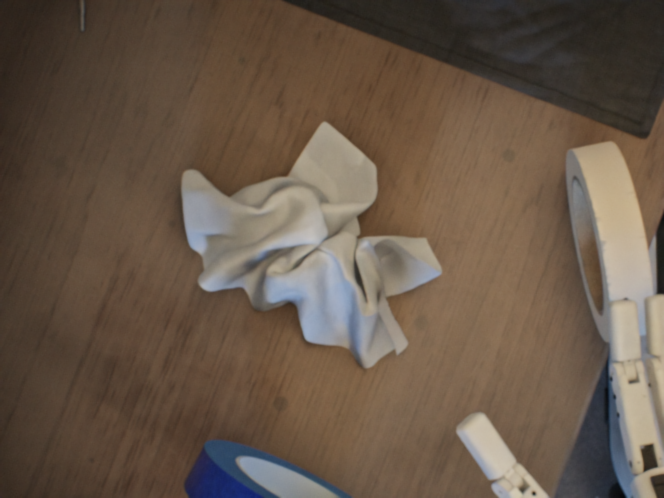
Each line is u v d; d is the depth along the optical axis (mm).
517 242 691
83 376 687
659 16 695
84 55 694
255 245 646
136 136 692
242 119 693
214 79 694
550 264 691
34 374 687
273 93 694
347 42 695
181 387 687
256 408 687
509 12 695
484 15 695
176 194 691
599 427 1425
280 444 686
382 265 686
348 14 695
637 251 579
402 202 692
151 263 690
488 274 690
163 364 687
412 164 692
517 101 694
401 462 686
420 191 692
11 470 685
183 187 667
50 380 687
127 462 685
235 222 653
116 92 693
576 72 694
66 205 691
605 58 694
